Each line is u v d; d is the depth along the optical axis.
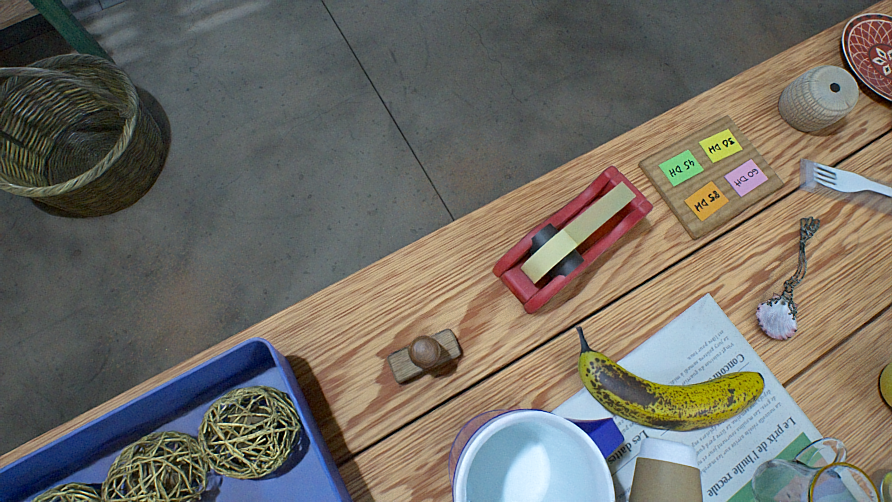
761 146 0.553
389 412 0.445
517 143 1.494
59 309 1.276
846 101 0.511
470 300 0.481
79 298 1.288
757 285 0.499
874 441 0.452
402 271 0.488
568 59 1.606
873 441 0.452
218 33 1.585
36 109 1.336
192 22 1.596
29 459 0.360
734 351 0.475
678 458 0.395
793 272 0.505
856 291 0.501
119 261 1.325
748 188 0.524
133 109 1.208
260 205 1.395
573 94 1.561
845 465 0.362
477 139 1.493
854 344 0.483
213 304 1.298
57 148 1.411
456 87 1.551
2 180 1.147
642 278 0.496
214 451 0.409
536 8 1.671
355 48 1.585
